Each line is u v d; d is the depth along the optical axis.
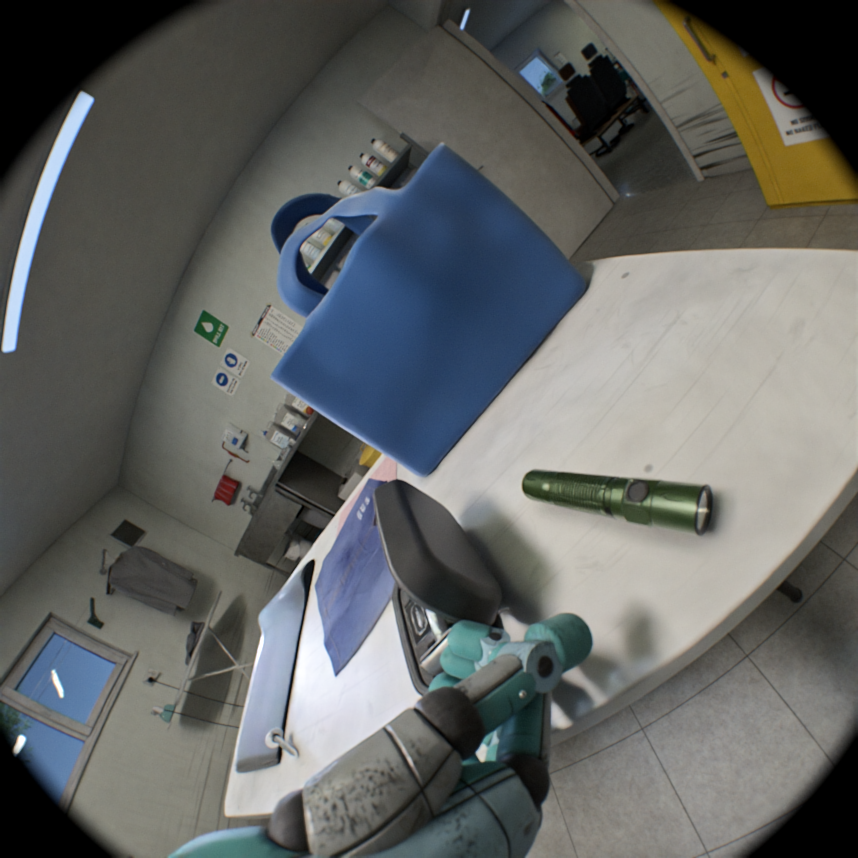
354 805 0.054
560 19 3.134
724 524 0.126
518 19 2.963
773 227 0.736
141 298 1.598
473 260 0.314
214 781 1.387
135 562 1.977
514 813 0.059
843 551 0.353
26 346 0.875
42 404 1.145
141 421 2.352
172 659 1.877
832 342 0.100
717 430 0.151
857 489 0.090
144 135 0.800
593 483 0.179
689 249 1.117
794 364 0.119
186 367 2.238
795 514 0.097
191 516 2.908
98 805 0.793
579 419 0.262
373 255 0.288
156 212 1.230
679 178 1.405
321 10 0.896
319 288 0.496
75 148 0.561
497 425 0.373
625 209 1.823
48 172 0.506
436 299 0.318
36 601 1.324
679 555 0.139
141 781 1.079
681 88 0.807
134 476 2.580
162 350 2.125
